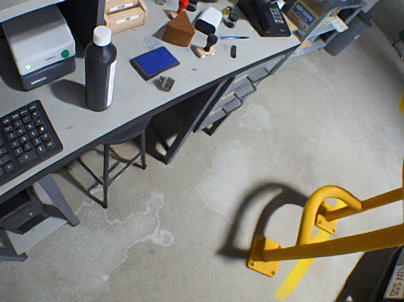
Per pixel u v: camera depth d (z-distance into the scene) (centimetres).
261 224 163.5
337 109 255.0
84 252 118.6
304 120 222.9
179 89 64.5
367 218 207.6
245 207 164.2
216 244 147.0
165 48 66.7
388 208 228.0
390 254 203.4
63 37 45.1
